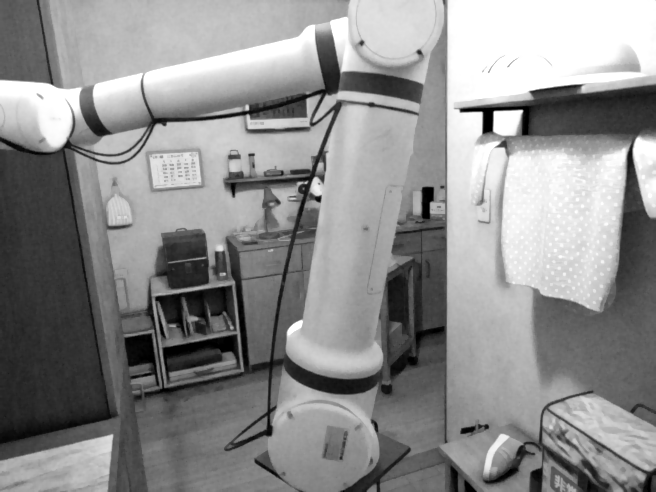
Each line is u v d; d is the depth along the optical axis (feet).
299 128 11.787
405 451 3.386
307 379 2.352
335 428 2.353
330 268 2.283
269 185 11.802
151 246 11.119
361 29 1.968
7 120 2.241
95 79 10.085
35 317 3.485
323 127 11.992
